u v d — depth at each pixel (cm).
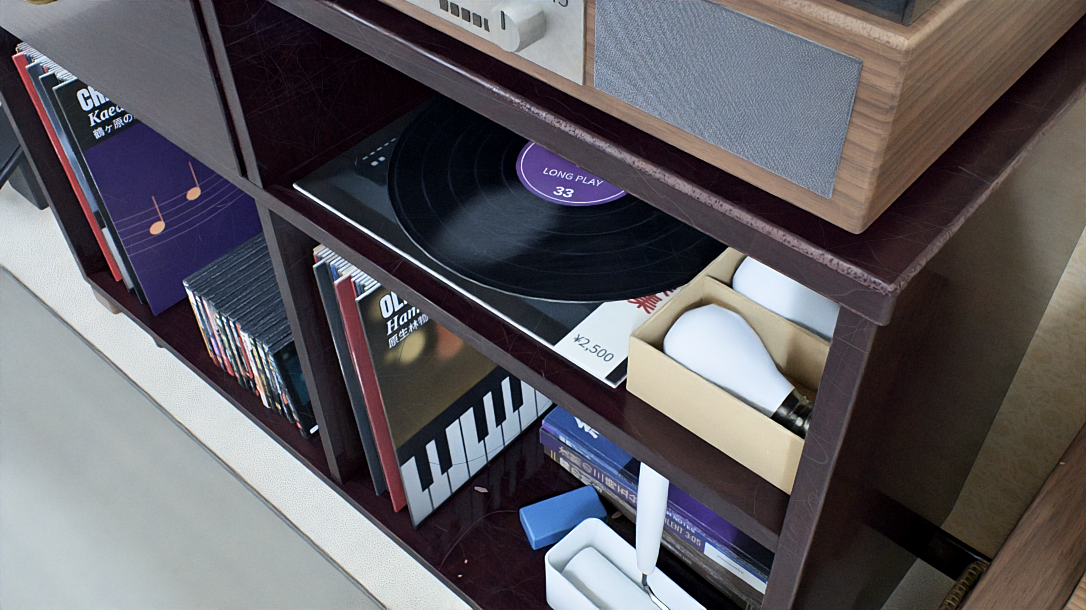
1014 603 66.4
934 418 68.1
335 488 109.0
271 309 109.1
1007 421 97.3
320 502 122.2
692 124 43.6
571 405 65.9
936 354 57.5
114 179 114.0
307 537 118.9
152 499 122.2
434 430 99.3
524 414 111.0
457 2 49.7
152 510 121.1
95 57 87.5
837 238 43.1
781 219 44.0
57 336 140.8
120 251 121.8
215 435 129.3
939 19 36.2
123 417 130.9
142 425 129.9
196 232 125.3
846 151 39.2
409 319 89.1
